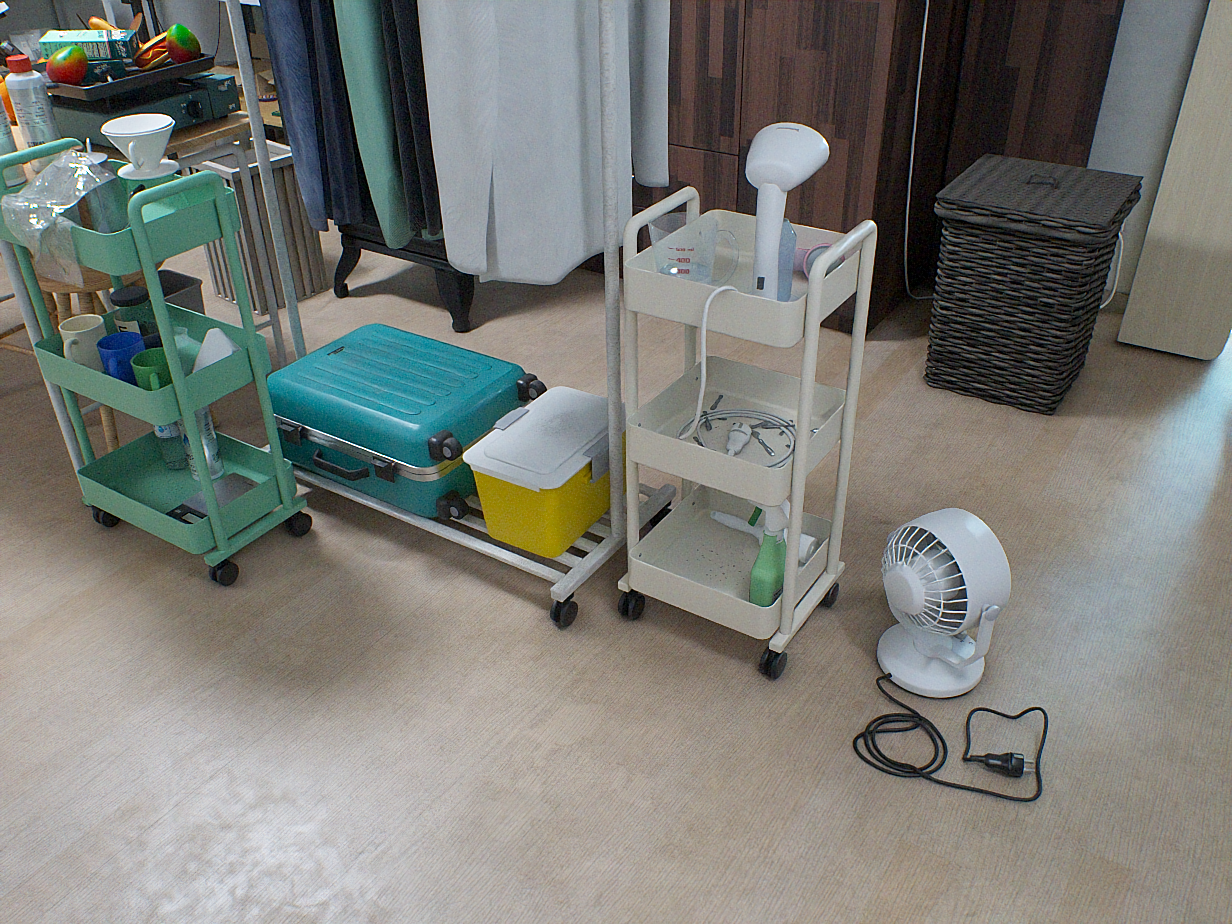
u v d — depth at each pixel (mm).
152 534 2345
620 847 1643
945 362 2780
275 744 1830
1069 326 2570
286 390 2266
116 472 2349
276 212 2281
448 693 1924
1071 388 2817
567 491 2032
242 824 1691
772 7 2743
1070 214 2443
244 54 2108
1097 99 2888
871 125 2743
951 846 1634
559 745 1817
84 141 2275
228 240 1950
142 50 2315
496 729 1850
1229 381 2834
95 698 1929
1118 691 1899
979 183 2636
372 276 3528
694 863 1617
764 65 2826
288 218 3249
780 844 1642
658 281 1656
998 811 1687
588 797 1724
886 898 1561
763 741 1816
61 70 2162
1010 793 1716
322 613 2114
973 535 1774
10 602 2159
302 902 1572
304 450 2318
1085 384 2834
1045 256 2512
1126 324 2986
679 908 1553
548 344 3087
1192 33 2777
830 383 2863
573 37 1703
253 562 2255
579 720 1864
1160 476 2465
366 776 1768
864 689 1914
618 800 1718
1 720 1888
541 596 2146
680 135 3059
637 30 1914
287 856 1640
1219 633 2020
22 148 2259
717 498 2199
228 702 1915
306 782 1760
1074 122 2942
